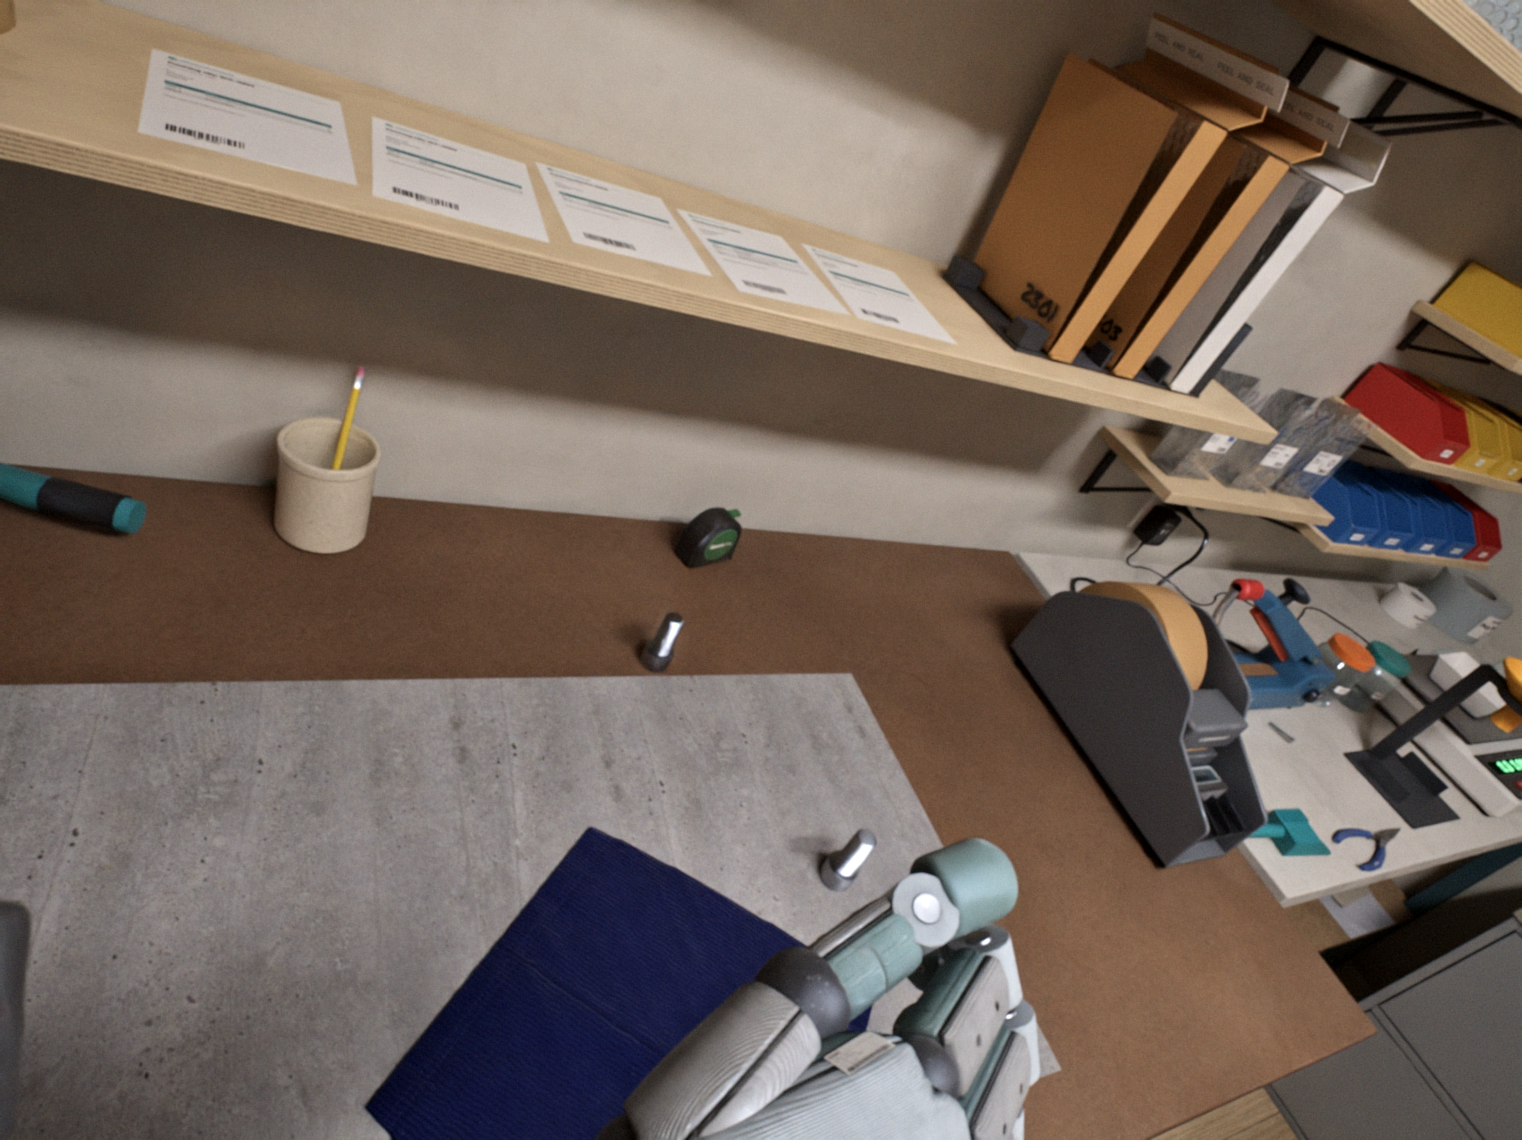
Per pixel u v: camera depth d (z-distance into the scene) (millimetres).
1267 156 762
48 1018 491
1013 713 1074
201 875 575
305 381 814
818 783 856
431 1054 550
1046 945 823
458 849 659
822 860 789
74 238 671
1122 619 1015
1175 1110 746
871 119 826
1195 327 907
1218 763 1023
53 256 674
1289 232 837
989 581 1293
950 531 1329
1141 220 760
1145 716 984
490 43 676
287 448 786
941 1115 169
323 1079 521
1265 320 1237
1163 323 863
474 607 848
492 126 708
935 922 202
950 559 1295
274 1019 533
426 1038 555
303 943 570
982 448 1219
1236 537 1660
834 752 896
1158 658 973
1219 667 1027
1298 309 1246
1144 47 872
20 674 627
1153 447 1288
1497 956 1622
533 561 930
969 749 990
